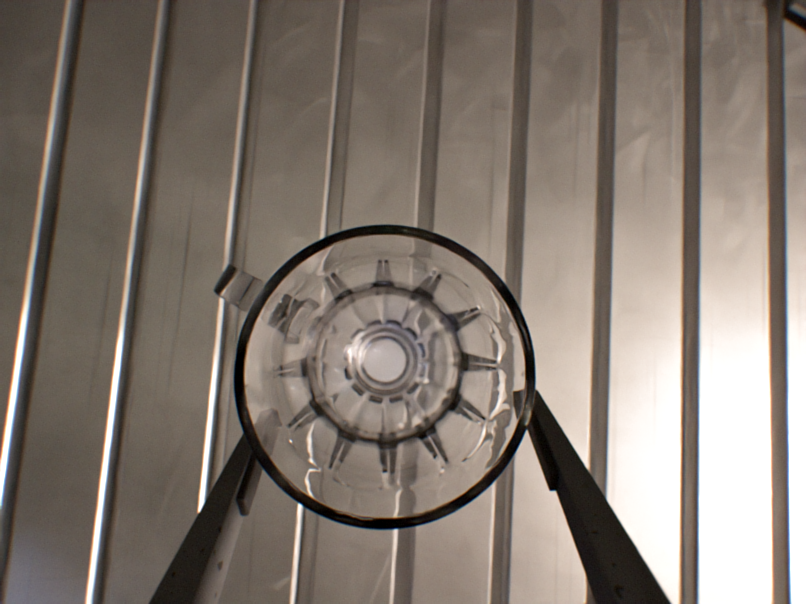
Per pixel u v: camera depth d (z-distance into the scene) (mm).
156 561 258
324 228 281
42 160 276
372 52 291
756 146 296
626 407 277
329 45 290
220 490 119
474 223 284
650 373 280
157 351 269
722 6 304
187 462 264
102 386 266
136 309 282
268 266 276
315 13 292
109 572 268
